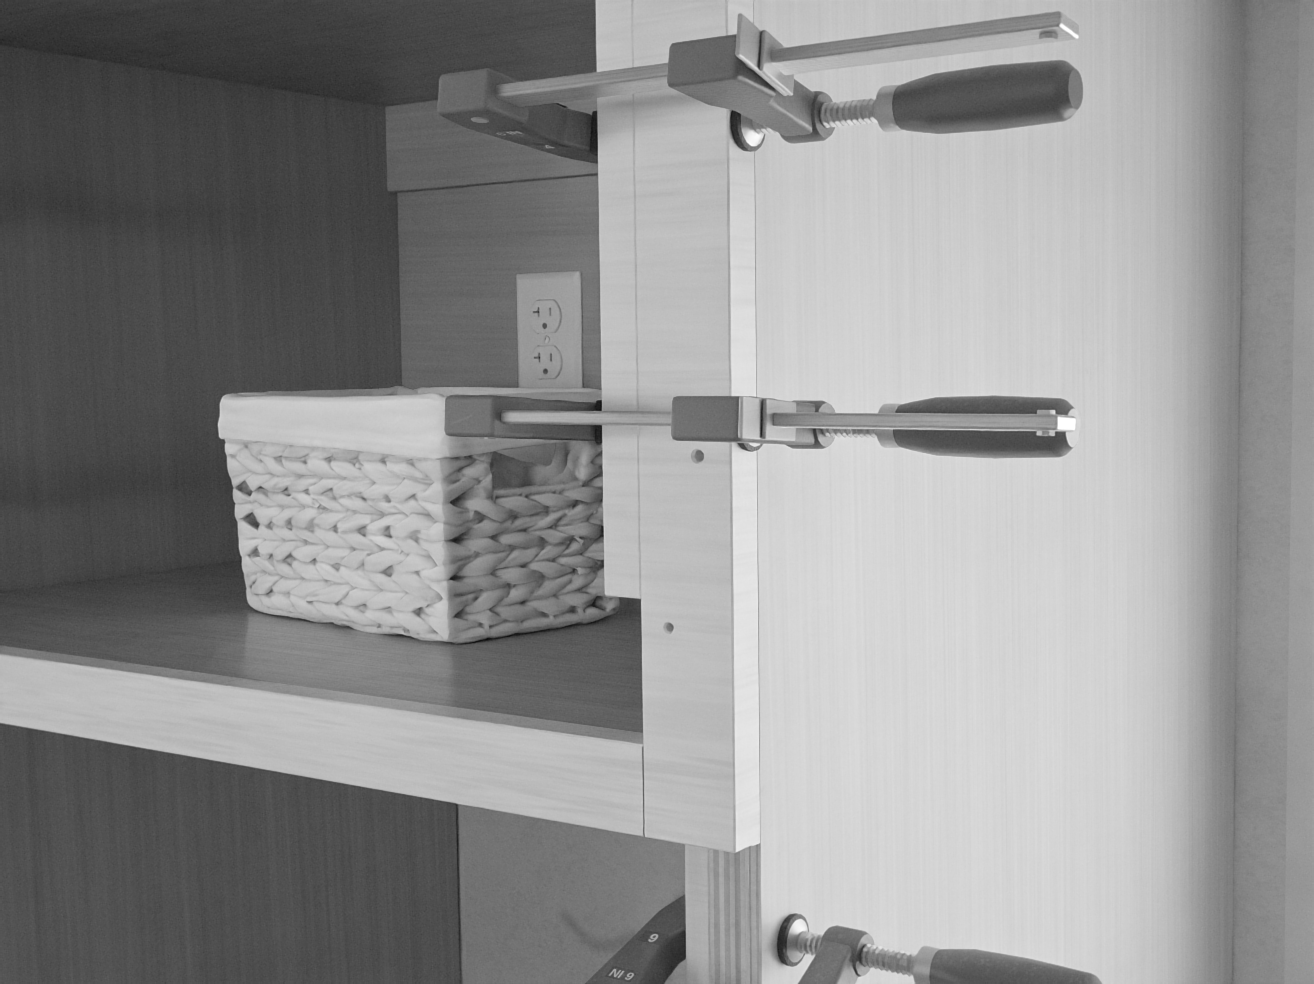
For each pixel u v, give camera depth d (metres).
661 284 0.703
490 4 1.131
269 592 1.126
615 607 1.091
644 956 0.741
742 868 0.724
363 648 0.998
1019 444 0.623
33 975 1.304
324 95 1.507
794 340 0.727
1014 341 0.912
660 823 0.722
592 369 1.478
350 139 1.541
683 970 1.551
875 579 0.794
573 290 1.477
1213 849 1.219
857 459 0.776
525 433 0.685
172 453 1.392
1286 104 1.204
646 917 1.571
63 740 1.318
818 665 0.754
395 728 0.805
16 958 1.292
